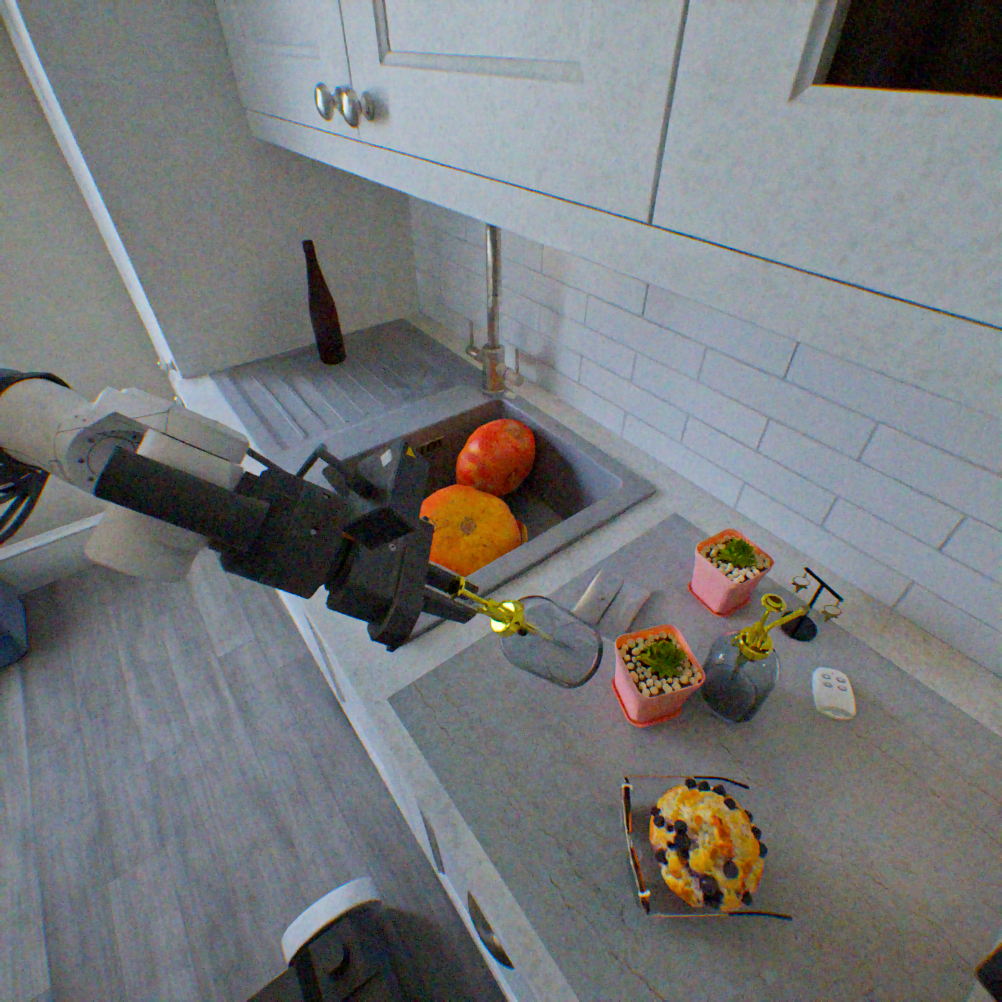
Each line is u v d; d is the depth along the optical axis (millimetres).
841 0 276
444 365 1238
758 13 300
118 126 923
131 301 1629
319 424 1059
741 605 738
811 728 610
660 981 446
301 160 1119
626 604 728
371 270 1344
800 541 810
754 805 548
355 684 648
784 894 492
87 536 1900
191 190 1032
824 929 473
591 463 978
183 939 1164
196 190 1036
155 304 1095
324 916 1038
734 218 357
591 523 849
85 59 858
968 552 630
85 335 1603
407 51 571
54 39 827
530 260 1040
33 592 1872
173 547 369
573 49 412
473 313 1280
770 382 744
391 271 1379
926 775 572
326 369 1232
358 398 1137
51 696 1582
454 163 571
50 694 1587
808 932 471
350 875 1254
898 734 605
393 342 1339
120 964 1132
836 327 338
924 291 291
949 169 263
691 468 928
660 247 417
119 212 983
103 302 1588
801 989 443
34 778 1410
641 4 349
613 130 403
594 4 374
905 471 650
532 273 1051
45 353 1567
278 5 757
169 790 1390
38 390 430
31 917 1190
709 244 384
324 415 1086
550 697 637
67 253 1480
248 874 1254
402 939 1166
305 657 1690
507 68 466
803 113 302
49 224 1428
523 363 1200
